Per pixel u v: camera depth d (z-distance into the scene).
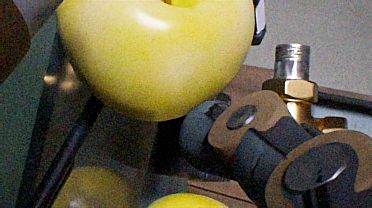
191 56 0.196
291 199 0.075
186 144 0.117
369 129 1.848
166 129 0.348
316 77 1.952
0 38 0.113
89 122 0.261
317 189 0.072
